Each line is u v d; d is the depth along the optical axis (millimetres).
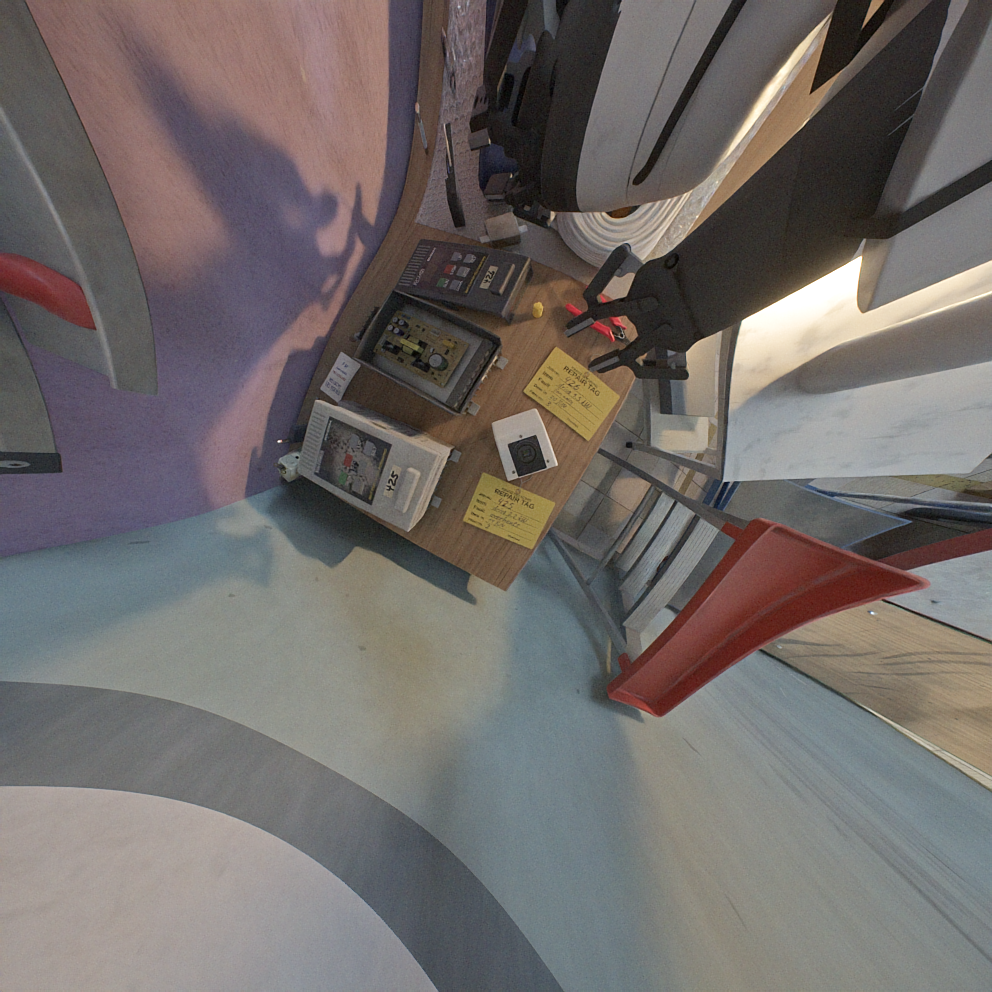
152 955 158
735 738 502
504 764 261
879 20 154
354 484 389
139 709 196
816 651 1096
